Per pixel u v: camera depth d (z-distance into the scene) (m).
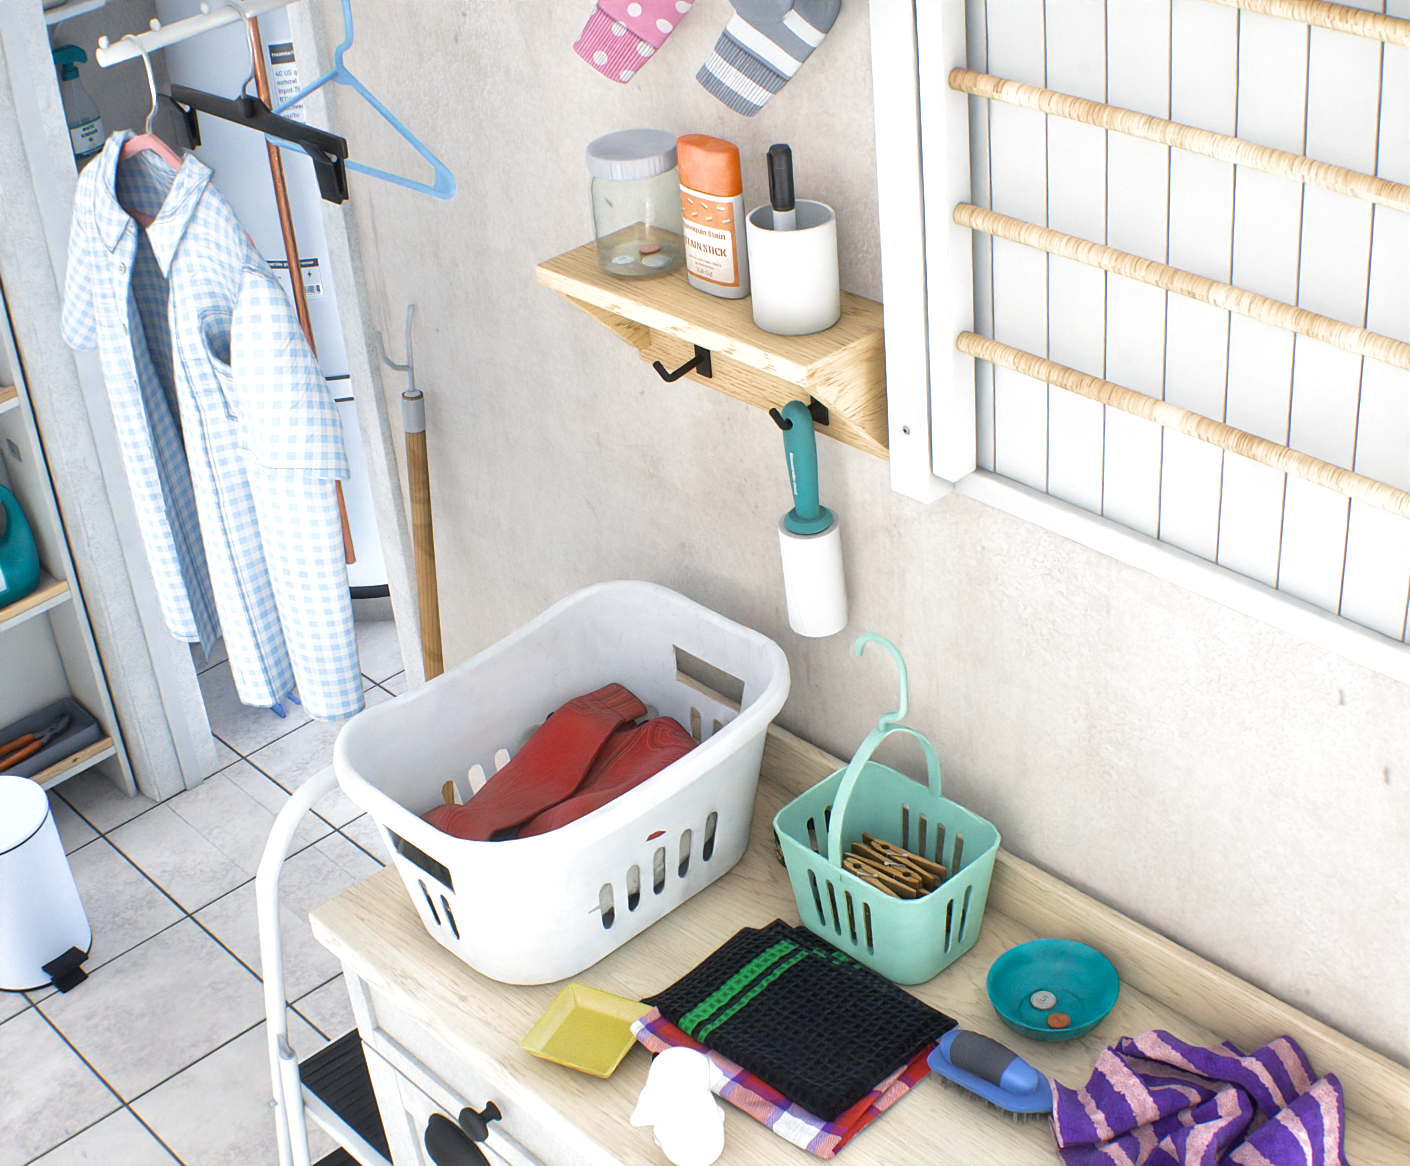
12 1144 2.822
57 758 3.399
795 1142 1.551
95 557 3.236
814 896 1.721
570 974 1.731
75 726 3.503
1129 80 1.294
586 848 1.651
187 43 3.385
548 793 1.776
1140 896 1.648
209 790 3.521
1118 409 1.431
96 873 3.347
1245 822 1.518
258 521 1.767
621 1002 1.683
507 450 2.106
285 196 3.406
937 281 1.457
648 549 1.985
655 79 1.671
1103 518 1.485
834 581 1.717
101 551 3.240
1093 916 1.663
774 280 1.522
